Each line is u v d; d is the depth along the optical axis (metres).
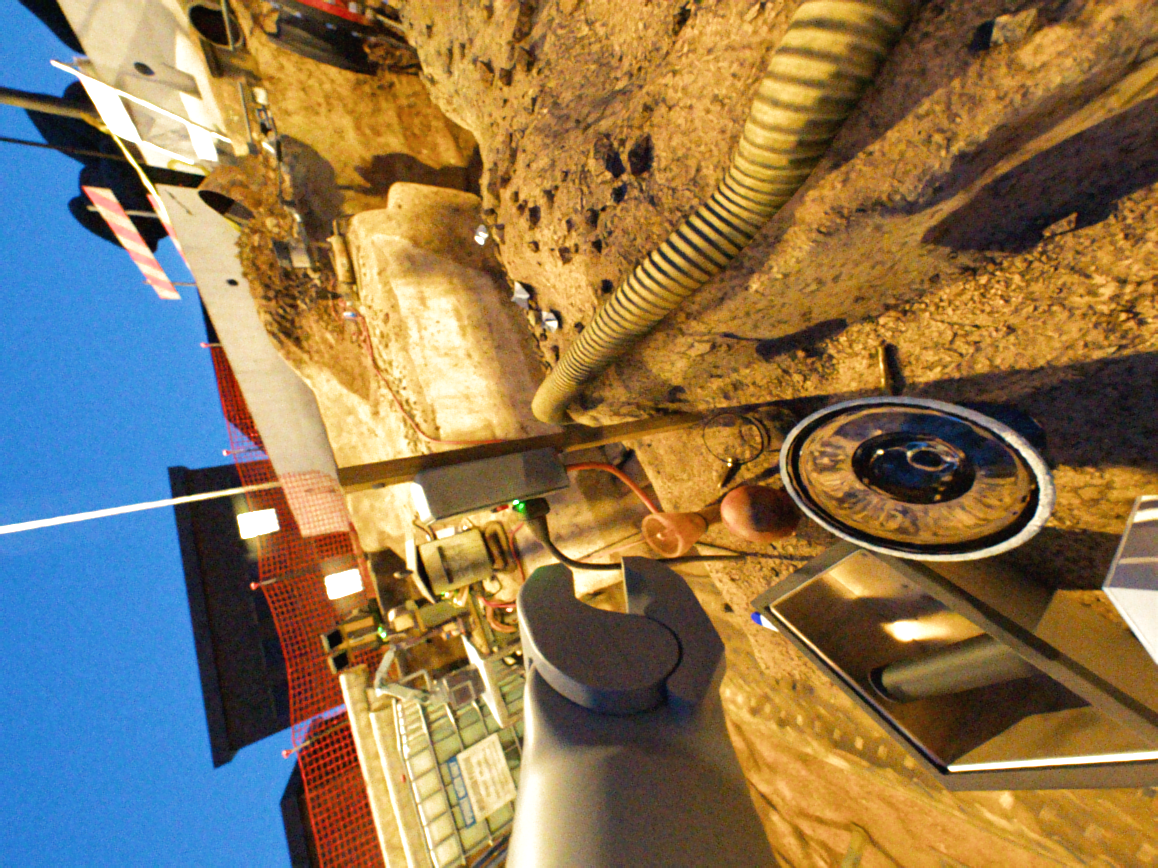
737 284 0.266
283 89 2.331
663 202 0.264
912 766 1.214
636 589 0.197
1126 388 0.218
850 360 0.327
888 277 0.261
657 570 0.195
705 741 0.106
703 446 0.484
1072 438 0.238
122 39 3.010
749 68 0.202
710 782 0.095
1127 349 0.215
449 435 1.195
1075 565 0.250
